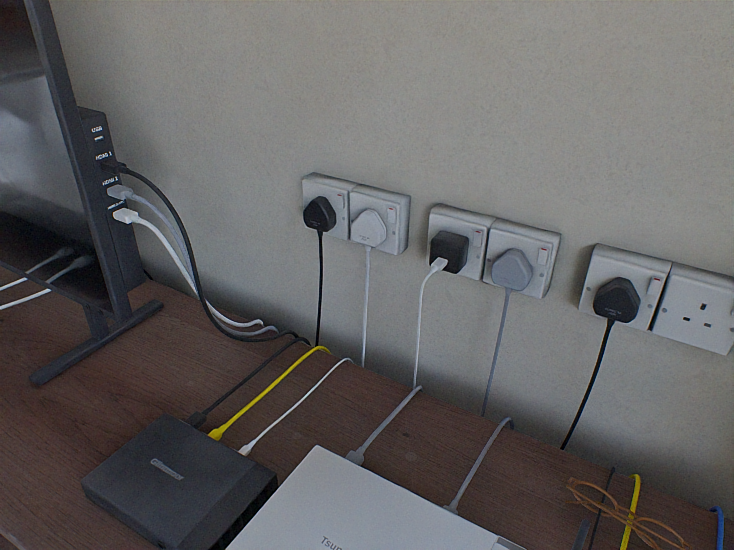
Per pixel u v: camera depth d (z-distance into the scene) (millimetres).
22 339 926
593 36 610
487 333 872
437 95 734
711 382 721
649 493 688
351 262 952
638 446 824
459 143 749
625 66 607
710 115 587
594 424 847
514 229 742
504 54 666
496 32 660
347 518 593
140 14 940
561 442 896
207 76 927
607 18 595
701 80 577
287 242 1011
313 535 577
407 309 936
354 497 615
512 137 708
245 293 1146
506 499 679
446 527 586
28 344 915
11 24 637
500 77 681
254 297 1137
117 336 934
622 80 615
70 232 788
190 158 1043
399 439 755
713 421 744
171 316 982
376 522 590
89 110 725
